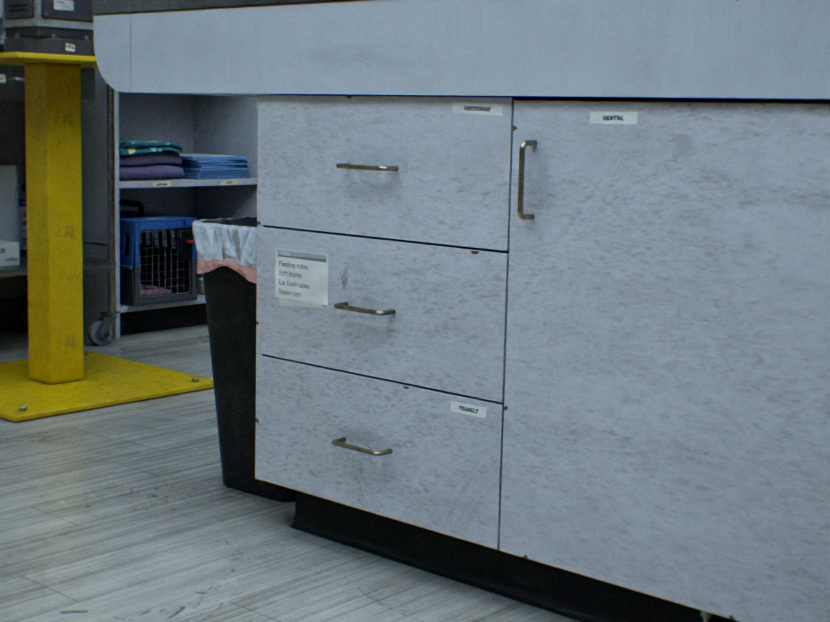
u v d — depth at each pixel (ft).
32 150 10.904
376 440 6.817
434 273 6.459
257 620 6.133
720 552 5.529
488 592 6.565
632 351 5.736
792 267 5.209
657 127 5.562
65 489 8.167
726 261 5.399
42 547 7.080
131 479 8.422
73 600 6.328
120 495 8.067
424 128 6.425
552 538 6.110
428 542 6.878
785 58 5.115
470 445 6.395
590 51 5.707
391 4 6.449
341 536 7.296
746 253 5.337
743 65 5.235
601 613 6.177
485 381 6.300
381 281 6.701
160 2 7.620
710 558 5.563
